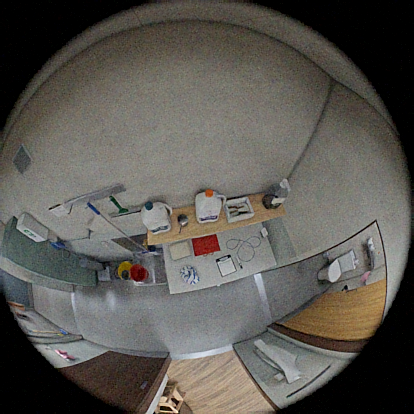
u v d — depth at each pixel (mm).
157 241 901
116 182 659
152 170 666
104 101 291
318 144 570
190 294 1856
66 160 408
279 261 1272
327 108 364
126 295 1775
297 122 515
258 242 1376
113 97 295
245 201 1034
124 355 961
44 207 550
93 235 1104
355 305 437
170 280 1185
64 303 1376
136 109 374
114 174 609
